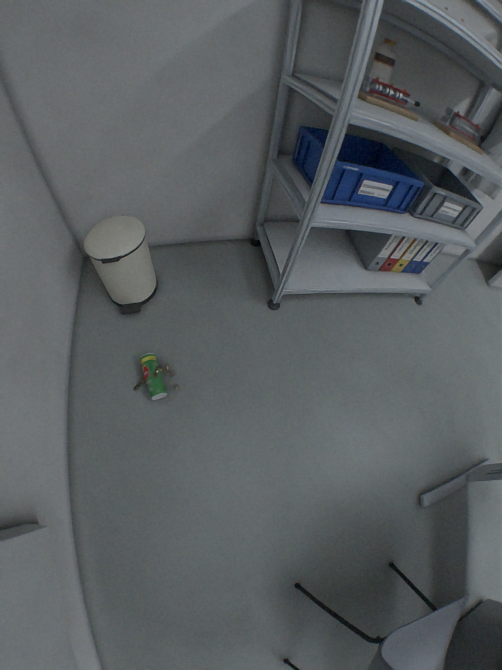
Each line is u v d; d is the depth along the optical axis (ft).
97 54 1.434
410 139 1.330
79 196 3.261
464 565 2.254
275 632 2.288
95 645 2.168
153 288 4.020
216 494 3.079
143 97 2.062
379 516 2.839
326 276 3.666
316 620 2.314
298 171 2.696
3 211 2.047
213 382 3.610
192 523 2.944
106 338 3.870
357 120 1.317
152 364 3.479
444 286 4.303
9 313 2.299
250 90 2.056
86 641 2.045
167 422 3.420
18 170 2.164
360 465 3.134
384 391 3.506
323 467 3.156
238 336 3.853
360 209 2.448
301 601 2.462
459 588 2.084
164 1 0.963
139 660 2.103
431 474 2.981
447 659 1.081
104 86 1.831
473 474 2.633
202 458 3.249
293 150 2.864
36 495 2.318
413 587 1.805
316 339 3.827
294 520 2.918
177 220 4.035
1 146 1.746
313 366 3.672
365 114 1.236
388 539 2.691
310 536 2.822
